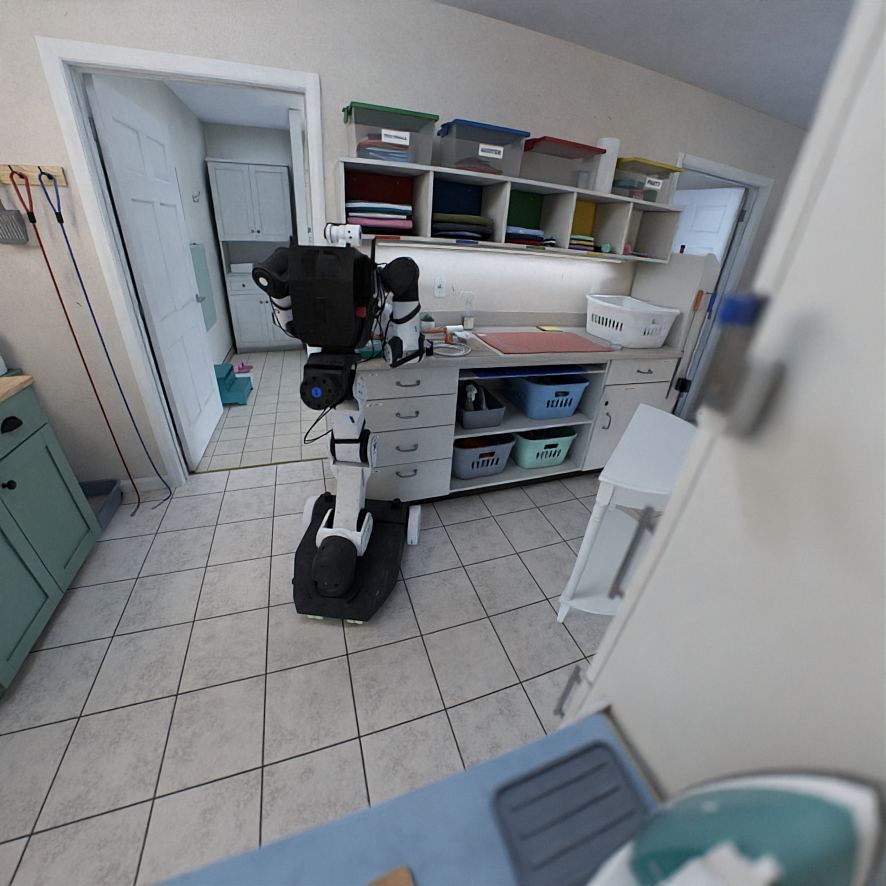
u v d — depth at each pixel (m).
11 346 1.596
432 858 0.341
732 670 0.322
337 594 1.404
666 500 1.195
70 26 1.213
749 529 0.301
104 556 1.681
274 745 1.106
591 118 1.990
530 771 0.406
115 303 1.660
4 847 0.833
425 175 1.665
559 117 1.936
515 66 1.754
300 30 1.438
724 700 0.331
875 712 0.225
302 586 1.459
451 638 1.491
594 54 1.835
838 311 0.229
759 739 0.301
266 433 2.825
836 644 0.245
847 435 0.232
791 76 1.806
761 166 2.505
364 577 1.527
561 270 2.386
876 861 0.190
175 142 2.737
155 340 1.909
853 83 0.206
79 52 1.246
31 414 1.326
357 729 1.172
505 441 2.383
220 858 0.870
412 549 1.913
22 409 1.283
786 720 0.279
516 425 2.173
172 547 1.775
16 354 1.616
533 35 1.711
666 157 2.243
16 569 1.184
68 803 0.923
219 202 3.647
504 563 1.868
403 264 1.143
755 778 0.250
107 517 1.850
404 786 1.044
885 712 0.220
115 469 2.022
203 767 1.035
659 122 2.121
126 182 1.633
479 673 1.368
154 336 1.899
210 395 2.778
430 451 1.980
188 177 3.035
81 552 1.528
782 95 2.029
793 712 0.274
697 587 0.353
